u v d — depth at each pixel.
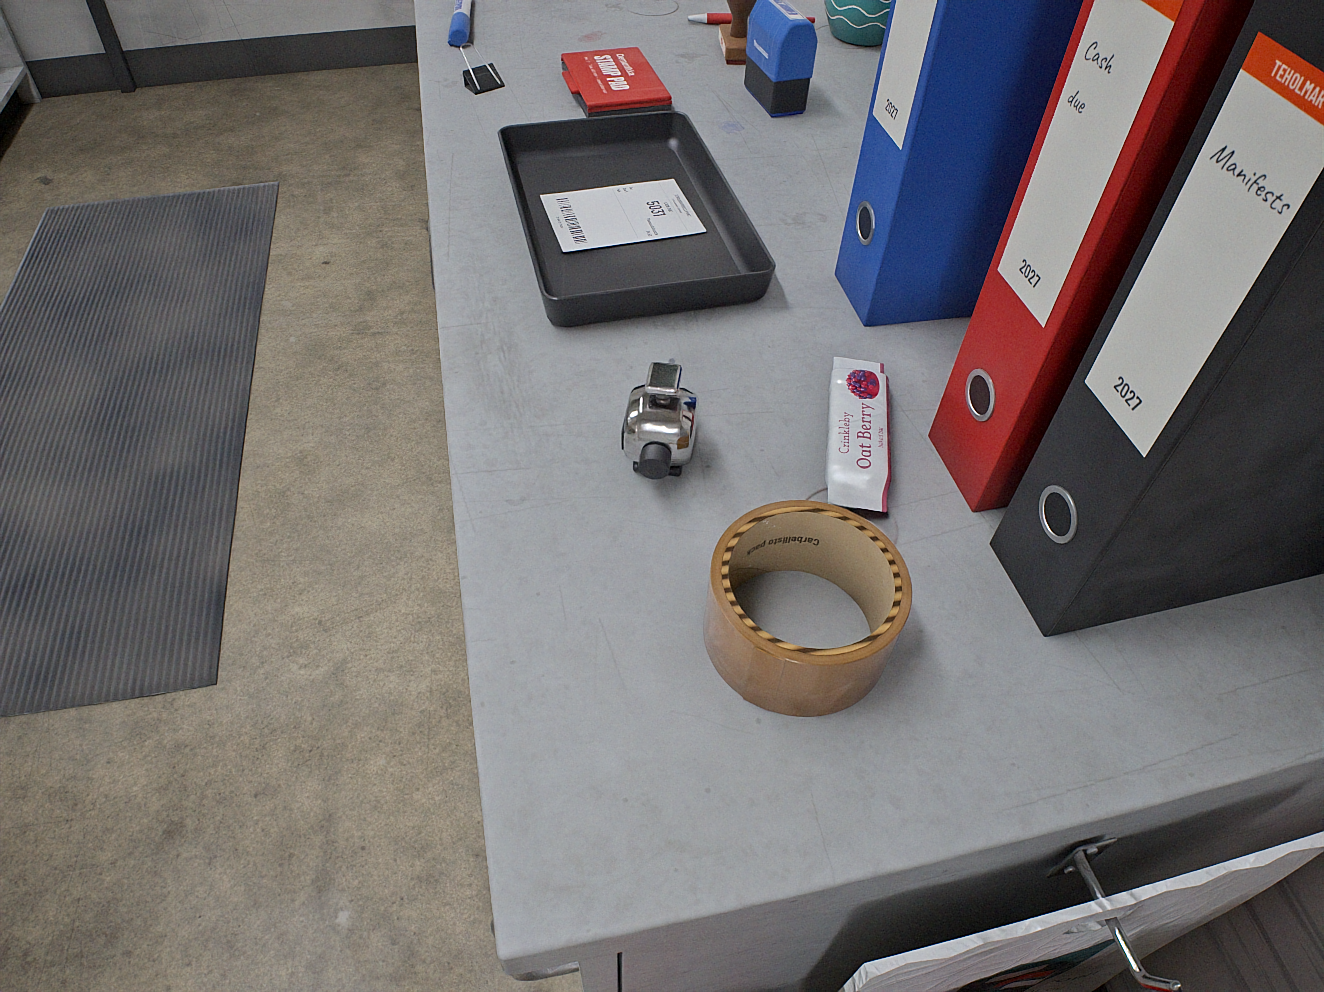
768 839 0.367
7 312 1.753
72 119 2.319
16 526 1.392
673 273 0.623
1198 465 0.346
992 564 0.466
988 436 0.461
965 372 0.474
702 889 0.352
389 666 1.262
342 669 1.255
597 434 0.519
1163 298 0.323
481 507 0.480
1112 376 0.358
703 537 0.472
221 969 0.989
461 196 0.687
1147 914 0.424
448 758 1.174
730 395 0.546
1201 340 0.308
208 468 1.490
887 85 0.509
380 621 1.310
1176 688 0.420
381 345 1.724
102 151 2.204
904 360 0.574
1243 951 0.707
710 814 0.373
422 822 1.116
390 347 1.721
